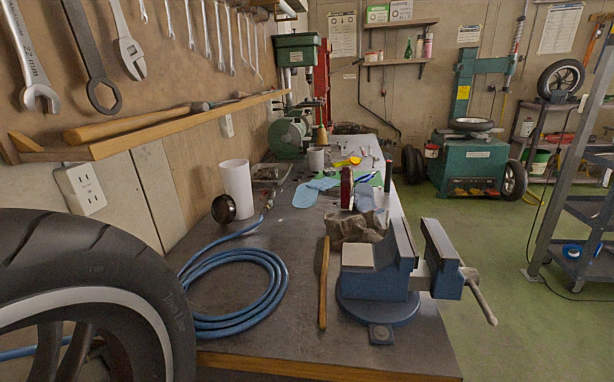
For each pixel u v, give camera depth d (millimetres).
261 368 443
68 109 436
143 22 592
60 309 233
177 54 708
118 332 299
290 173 1211
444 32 2769
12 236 181
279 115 1803
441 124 3139
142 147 617
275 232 765
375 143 1614
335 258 644
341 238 688
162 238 685
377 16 2615
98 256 231
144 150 623
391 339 431
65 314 241
